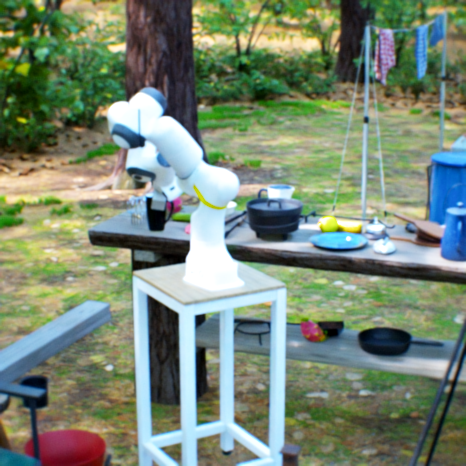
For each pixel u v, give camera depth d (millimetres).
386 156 10303
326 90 14595
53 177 9309
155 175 3733
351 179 9207
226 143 11027
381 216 7870
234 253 4101
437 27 8857
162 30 8473
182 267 3736
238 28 15204
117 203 8288
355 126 12198
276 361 3593
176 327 4430
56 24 11729
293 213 4087
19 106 11012
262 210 4069
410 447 4081
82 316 5369
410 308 5766
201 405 4505
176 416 4386
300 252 3992
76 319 5323
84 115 12020
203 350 4585
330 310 5739
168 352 4453
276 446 3677
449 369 2198
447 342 4301
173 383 4488
